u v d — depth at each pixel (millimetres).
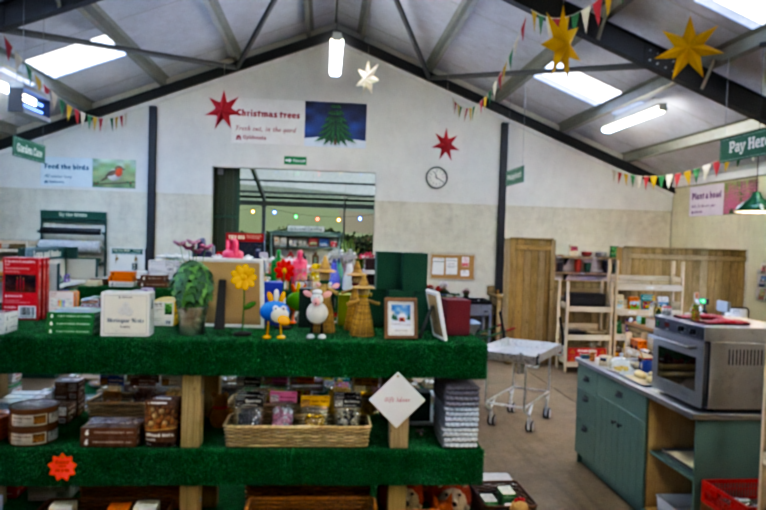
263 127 11765
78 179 11511
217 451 2461
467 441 2561
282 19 10693
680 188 12226
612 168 12339
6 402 2702
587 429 5333
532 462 5534
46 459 2405
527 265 9923
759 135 6547
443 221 12118
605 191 12373
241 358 2455
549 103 11308
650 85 8814
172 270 4943
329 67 11838
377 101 11935
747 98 7632
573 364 9363
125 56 9900
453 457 2541
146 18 8822
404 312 2597
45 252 8661
